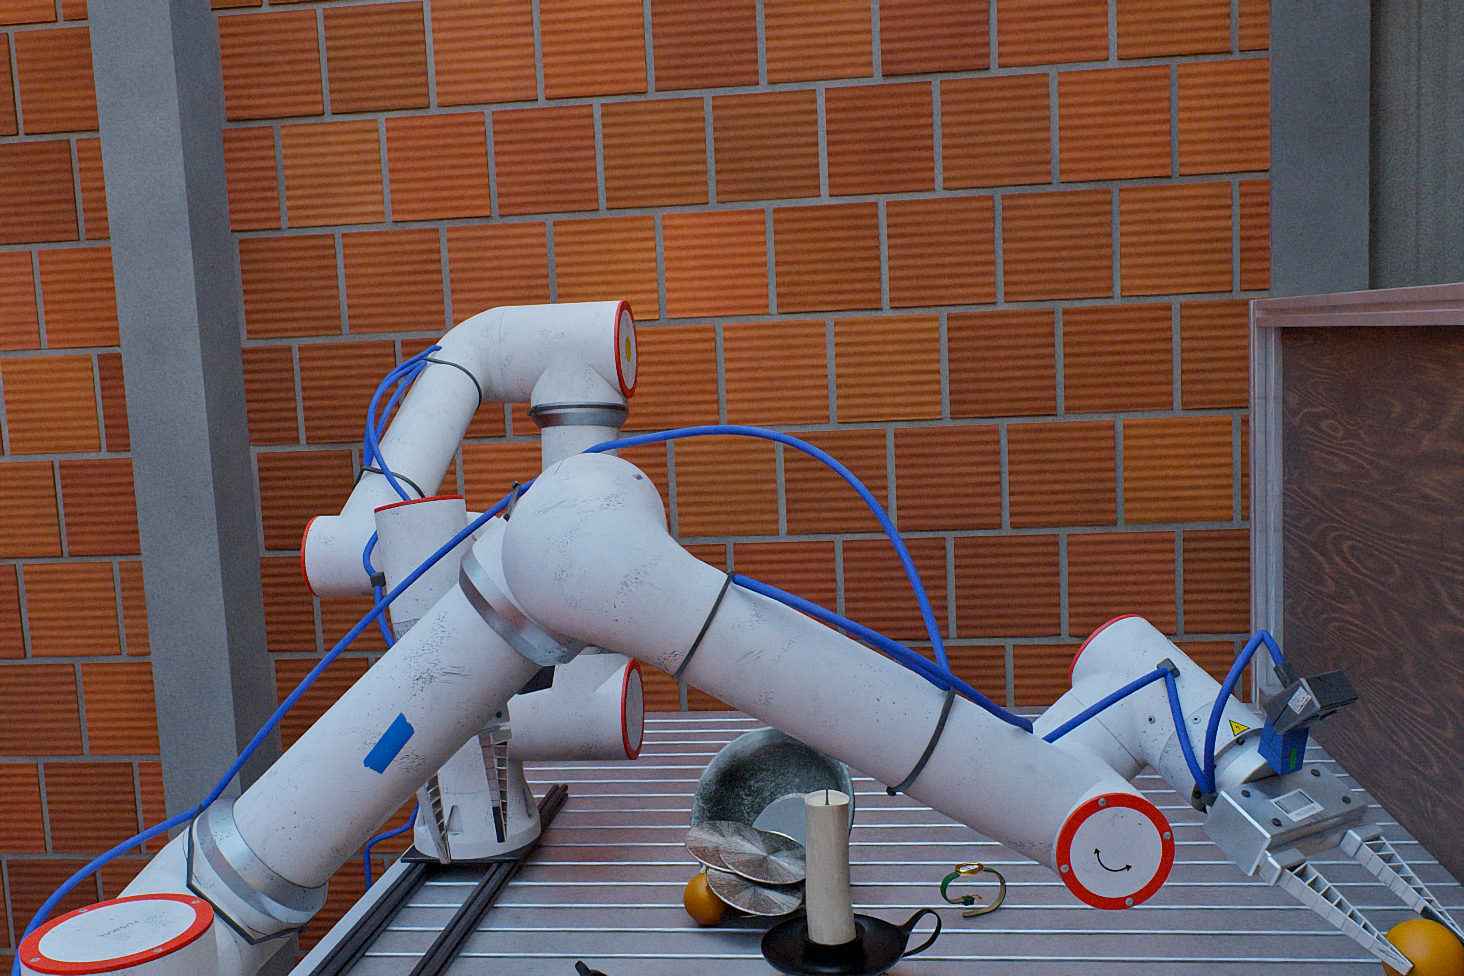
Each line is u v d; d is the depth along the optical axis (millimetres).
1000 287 2459
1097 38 2388
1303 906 1399
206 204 2303
